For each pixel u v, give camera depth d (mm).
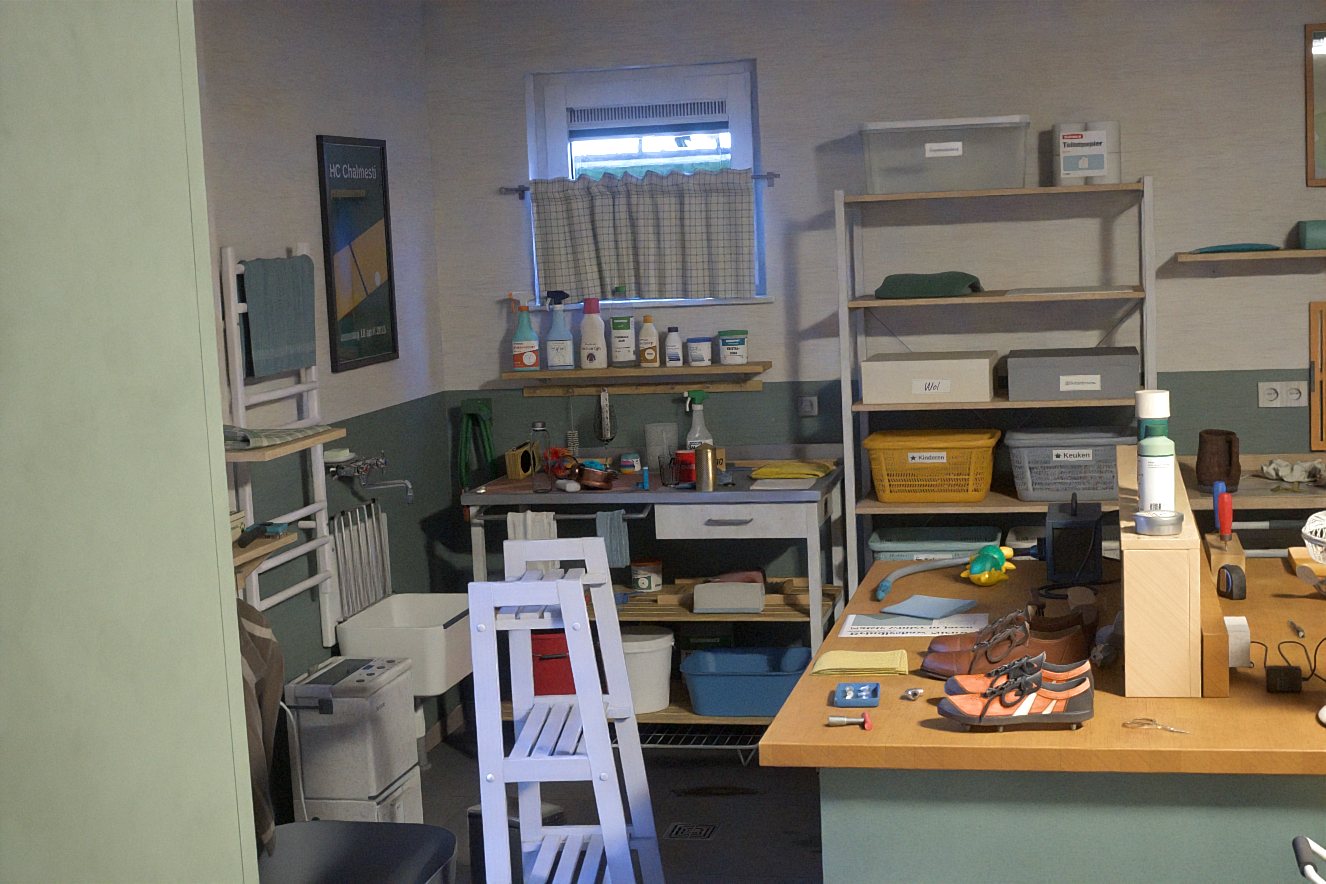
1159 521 3097
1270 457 5897
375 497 5872
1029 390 5650
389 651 5407
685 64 6257
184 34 985
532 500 5852
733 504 5739
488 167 6366
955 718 2959
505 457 6191
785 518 5708
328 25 5568
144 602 933
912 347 6123
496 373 6455
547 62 6273
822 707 3158
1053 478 5760
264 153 5130
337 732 4965
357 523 5639
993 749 2881
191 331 986
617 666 4099
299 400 5330
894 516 6209
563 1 6234
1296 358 5855
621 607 6032
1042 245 5987
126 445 918
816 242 6149
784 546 6306
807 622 6322
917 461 5778
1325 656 3330
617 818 3646
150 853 932
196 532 988
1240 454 5923
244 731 1040
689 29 6151
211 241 4602
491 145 6354
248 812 1043
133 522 923
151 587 940
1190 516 3283
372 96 5900
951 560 4317
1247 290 5862
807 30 6065
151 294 945
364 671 5104
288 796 5206
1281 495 5377
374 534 5781
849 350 5731
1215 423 5937
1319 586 3764
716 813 5467
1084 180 5768
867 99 6051
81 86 881
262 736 4640
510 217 6372
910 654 3505
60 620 856
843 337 5719
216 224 4844
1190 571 3073
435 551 6387
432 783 5894
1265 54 5758
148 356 941
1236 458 5407
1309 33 5698
